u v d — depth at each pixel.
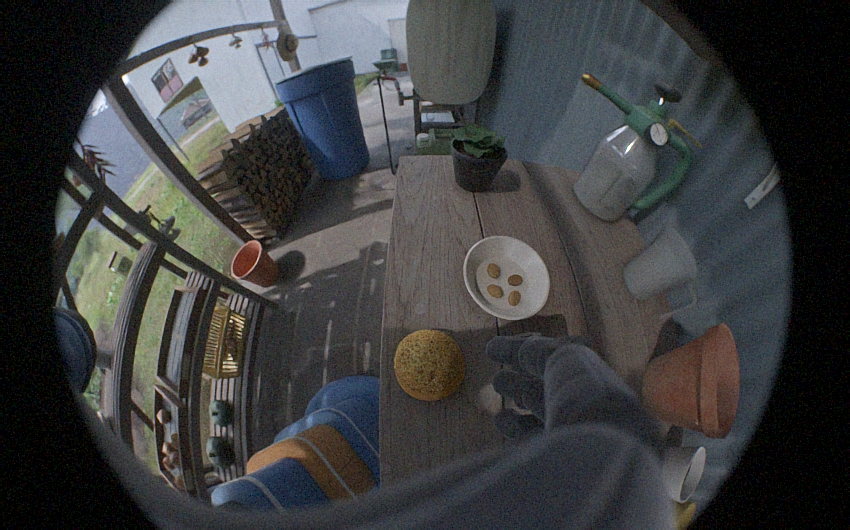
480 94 0.895
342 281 1.126
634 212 0.290
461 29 0.528
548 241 0.265
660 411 0.102
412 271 0.249
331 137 1.178
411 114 2.265
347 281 1.125
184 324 0.491
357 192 1.486
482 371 0.192
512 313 0.202
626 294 0.218
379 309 1.044
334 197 1.471
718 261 0.094
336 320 1.019
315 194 1.512
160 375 0.345
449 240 0.269
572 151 0.474
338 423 0.425
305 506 0.159
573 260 0.249
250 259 1.068
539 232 0.273
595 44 0.186
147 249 0.309
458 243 0.266
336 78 0.816
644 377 0.153
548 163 0.633
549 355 0.052
